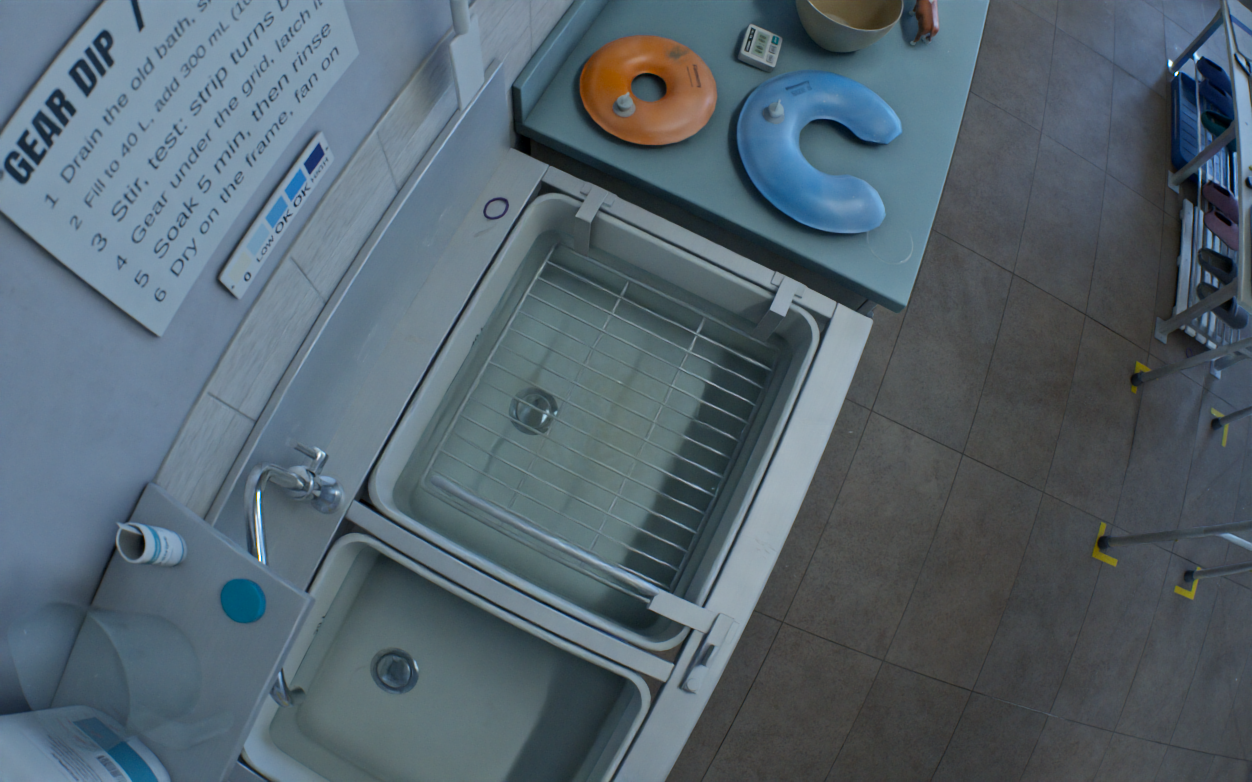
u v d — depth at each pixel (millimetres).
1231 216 2127
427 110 836
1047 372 2024
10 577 403
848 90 1149
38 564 438
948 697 1658
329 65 598
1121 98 2481
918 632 1725
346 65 624
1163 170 2374
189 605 536
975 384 1993
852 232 1081
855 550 1801
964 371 2005
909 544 1814
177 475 622
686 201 1111
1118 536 1775
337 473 937
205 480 681
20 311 364
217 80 467
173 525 561
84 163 372
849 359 1056
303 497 805
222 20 441
